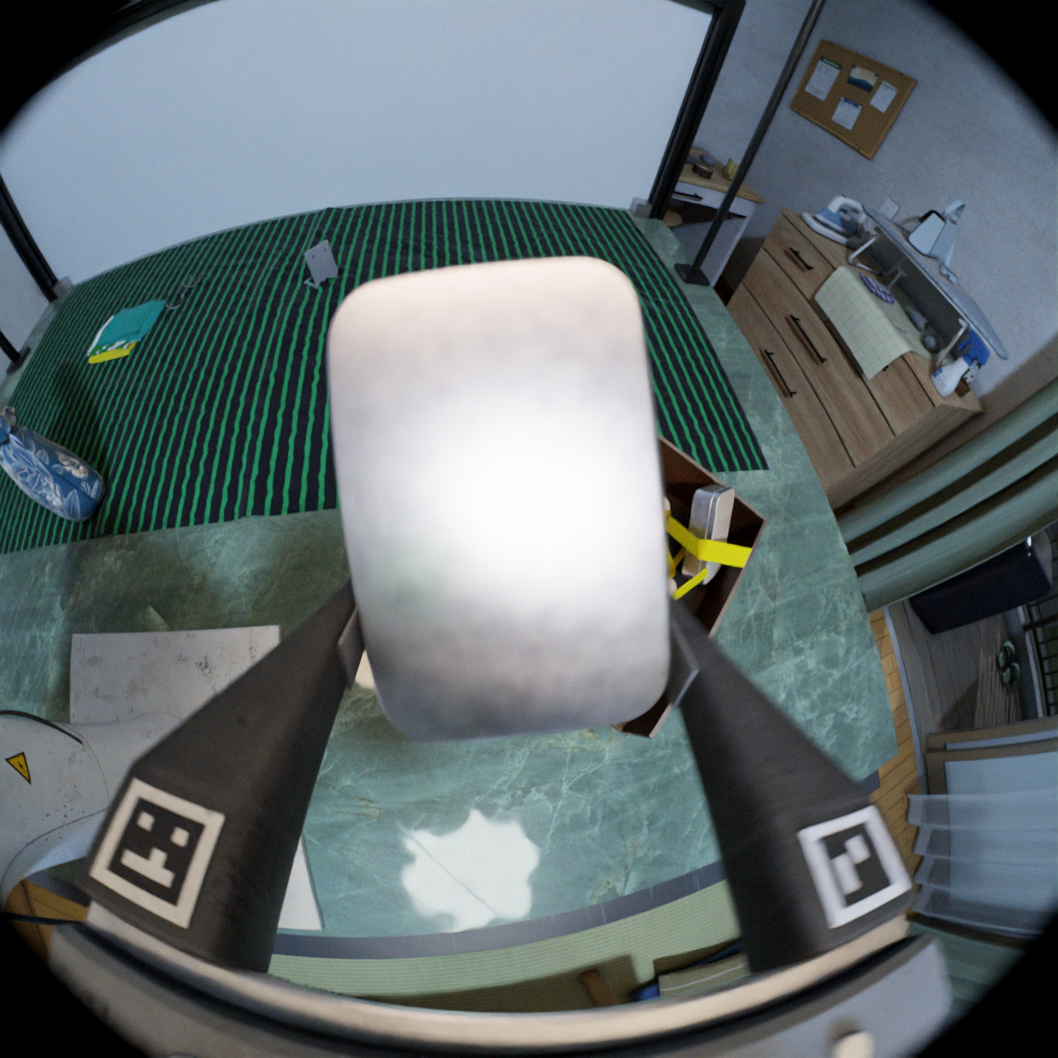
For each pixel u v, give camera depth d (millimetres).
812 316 1107
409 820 327
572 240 727
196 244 627
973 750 885
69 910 452
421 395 74
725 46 419
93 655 311
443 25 396
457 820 334
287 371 507
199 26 231
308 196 663
